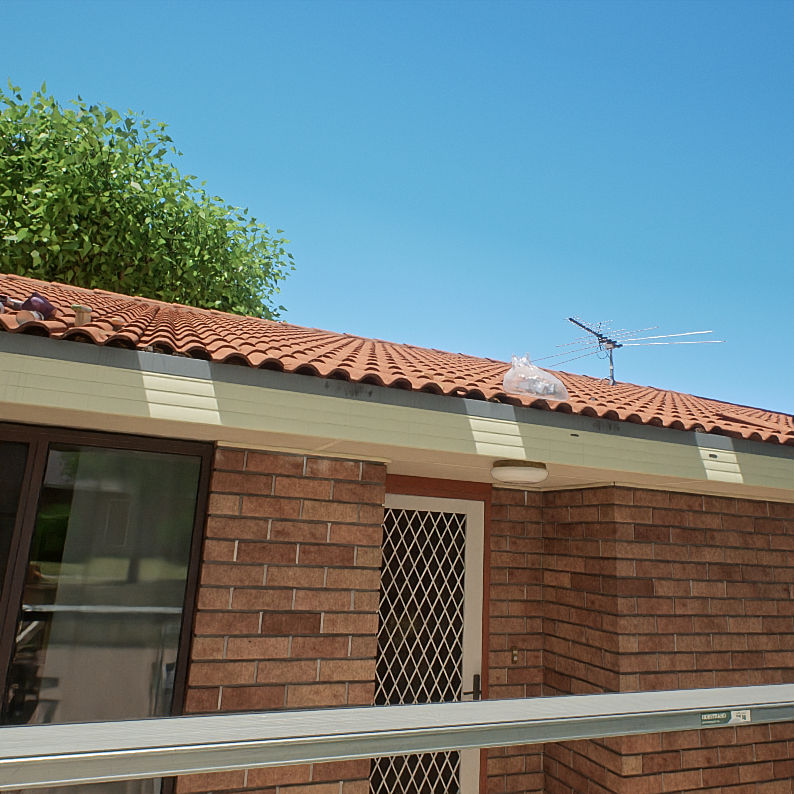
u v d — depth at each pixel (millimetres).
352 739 1383
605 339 7039
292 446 2458
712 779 2955
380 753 1402
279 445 2450
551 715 1637
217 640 2272
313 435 2038
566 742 3148
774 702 1927
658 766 2861
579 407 2412
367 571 2527
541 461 2352
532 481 2501
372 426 2121
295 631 2378
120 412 1833
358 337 7188
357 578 2506
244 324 5491
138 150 11307
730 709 1835
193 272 11778
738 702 1904
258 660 2318
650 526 3110
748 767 3049
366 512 2574
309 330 6965
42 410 1955
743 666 3159
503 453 2293
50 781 1150
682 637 3056
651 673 2954
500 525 3477
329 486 2539
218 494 2369
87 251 10255
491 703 1730
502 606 3383
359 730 1418
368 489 2600
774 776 3099
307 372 2216
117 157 11563
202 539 2552
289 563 2418
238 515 2391
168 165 13025
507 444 2307
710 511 3289
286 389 2034
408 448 2343
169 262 11377
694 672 3039
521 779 3234
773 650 3266
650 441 2566
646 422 2507
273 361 1974
